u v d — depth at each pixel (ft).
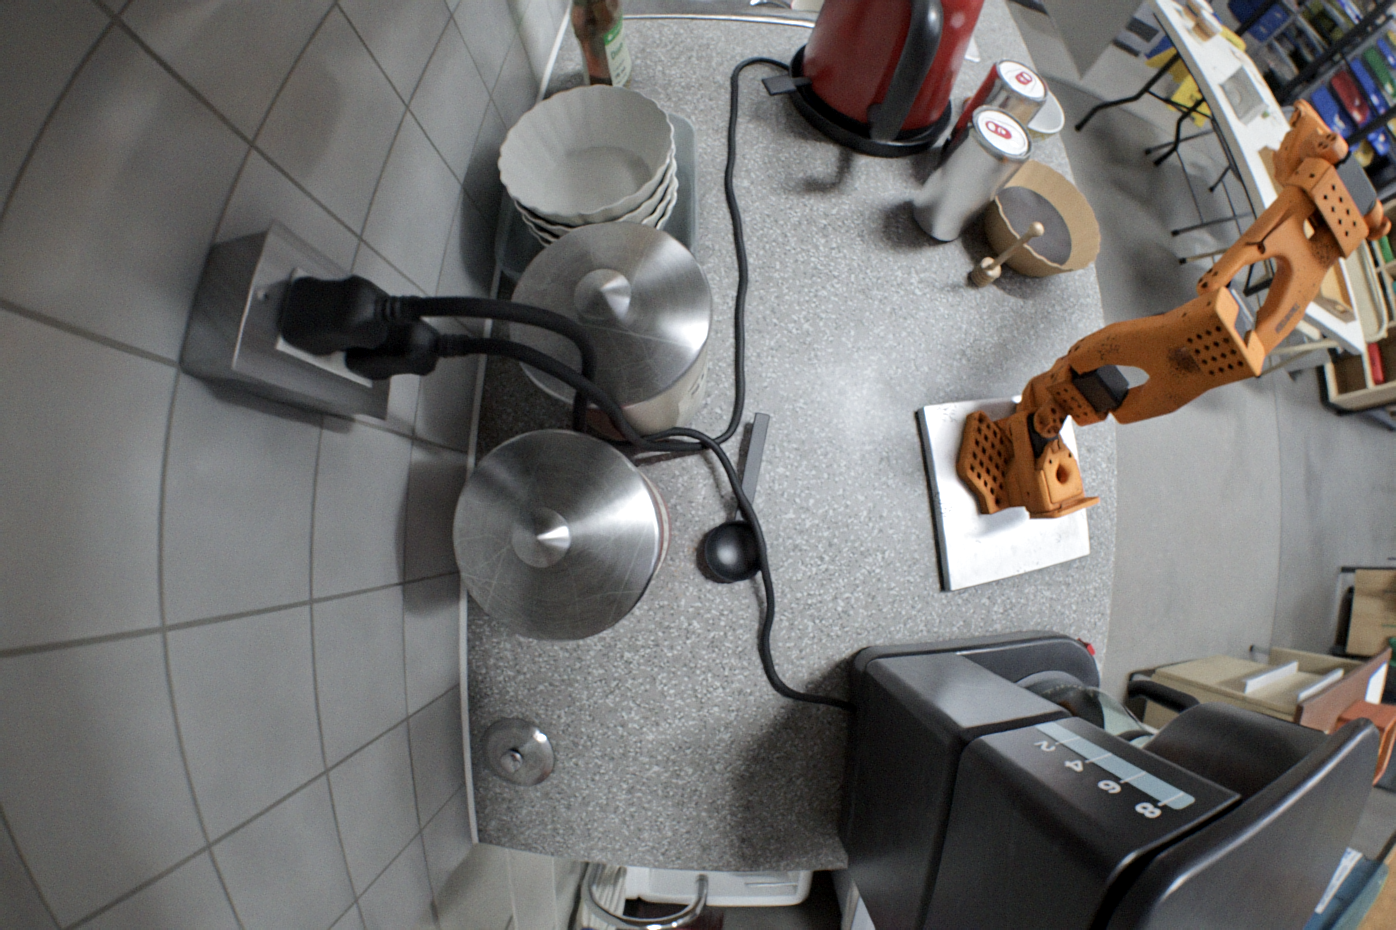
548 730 1.348
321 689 0.732
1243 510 4.378
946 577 1.360
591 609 0.866
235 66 0.363
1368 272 2.137
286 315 0.488
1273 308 0.553
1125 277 4.611
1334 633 4.183
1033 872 0.432
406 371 0.684
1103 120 4.840
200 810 0.386
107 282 0.290
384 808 0.867
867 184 1.492
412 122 0.849
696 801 1.331
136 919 0.182
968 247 1.476
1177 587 4.305
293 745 0.628
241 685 0.535
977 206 1.239
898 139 1.460
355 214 0.753
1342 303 1.897
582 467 0.886
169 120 0.299
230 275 0.440
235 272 0.440
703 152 1.499
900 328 1.449
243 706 0.530
